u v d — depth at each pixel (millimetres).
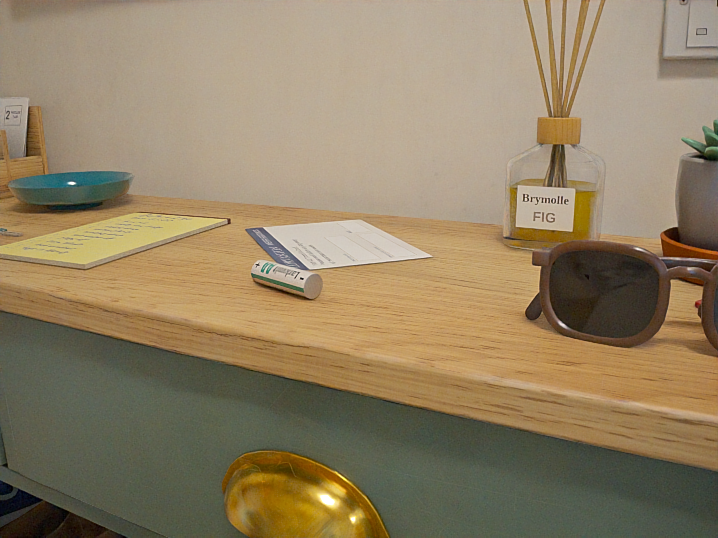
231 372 336
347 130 634
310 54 634
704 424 224
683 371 260
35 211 650
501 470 276
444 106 583
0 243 507
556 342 294
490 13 545
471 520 289
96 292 376
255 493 321
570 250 295
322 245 483
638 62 501
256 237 512
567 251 296
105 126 787
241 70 676
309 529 305
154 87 736
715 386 246
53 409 421
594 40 512
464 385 265
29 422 439
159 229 530
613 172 529
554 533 271
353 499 313
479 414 265
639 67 501
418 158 607
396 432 296
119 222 562
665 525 247
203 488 369
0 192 735
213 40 683
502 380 258
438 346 291
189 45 699
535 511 273
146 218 579
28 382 427
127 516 411
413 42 582
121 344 372
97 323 366
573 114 533
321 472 321
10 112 778
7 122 780
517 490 274
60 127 826
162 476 384
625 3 495
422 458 293
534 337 300
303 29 631
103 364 384
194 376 350
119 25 740
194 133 725
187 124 726
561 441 260
